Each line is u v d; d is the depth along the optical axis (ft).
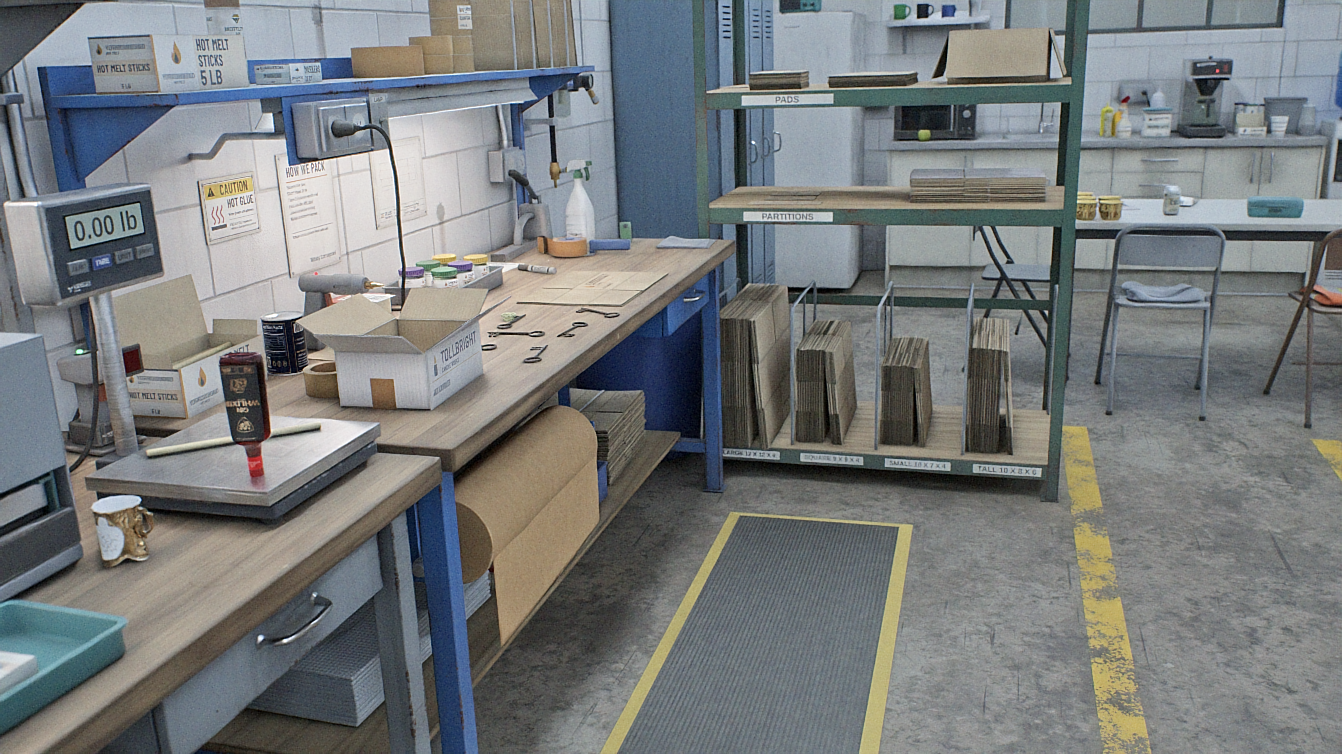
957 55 12.068
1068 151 11.576
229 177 8.248
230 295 8.341
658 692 9.088
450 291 7.796
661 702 8.955
